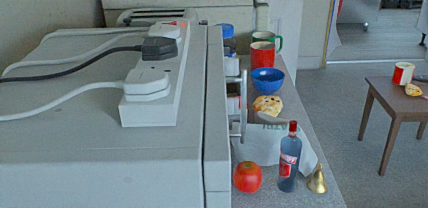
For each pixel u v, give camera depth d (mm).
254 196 691
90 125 432
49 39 707
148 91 412
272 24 2033
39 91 513
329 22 3090
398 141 2323
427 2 3548
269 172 750
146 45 514
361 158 2187
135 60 602
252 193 698
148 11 1165
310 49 3234
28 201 397
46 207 402
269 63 1115
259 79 1078
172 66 502
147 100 416
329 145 2309
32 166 372
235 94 999
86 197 394
